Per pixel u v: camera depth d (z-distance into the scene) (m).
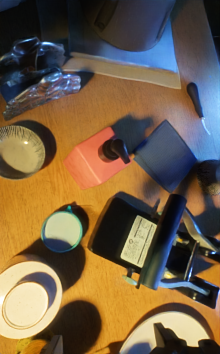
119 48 0.538
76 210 0.462
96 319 0.444
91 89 0.517
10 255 0.406
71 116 0.489
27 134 0.425
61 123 0.478
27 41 0.360
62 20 0.514
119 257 0.446
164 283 0.291
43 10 0.501
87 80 0.517
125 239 0.456
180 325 0.494
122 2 0.455
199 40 0.676
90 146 0.356
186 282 0.335
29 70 0.470
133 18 0.477
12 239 0.411
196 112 0.621
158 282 0.273
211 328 0.539
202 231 0.573
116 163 0.367
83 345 0.428
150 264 0.277
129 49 0.542
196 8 0.693
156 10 0.469
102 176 0.357
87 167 0.358
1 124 0.434
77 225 0.433
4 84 0.430
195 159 0.587
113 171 0.366
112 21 0.490
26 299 0.306
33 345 0.344
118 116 0.532
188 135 0.604
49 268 0.342
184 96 0.619
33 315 0.306
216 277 0.567
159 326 0.180
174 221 0.293
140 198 0.521
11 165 0.424
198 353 0.142
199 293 0.406
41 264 0.338
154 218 0.494
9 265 0.345
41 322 0.325
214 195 0.593
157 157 0.545
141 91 0.568
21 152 0.435
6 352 0.382
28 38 0.356
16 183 0.428
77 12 0.514
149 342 0.468
